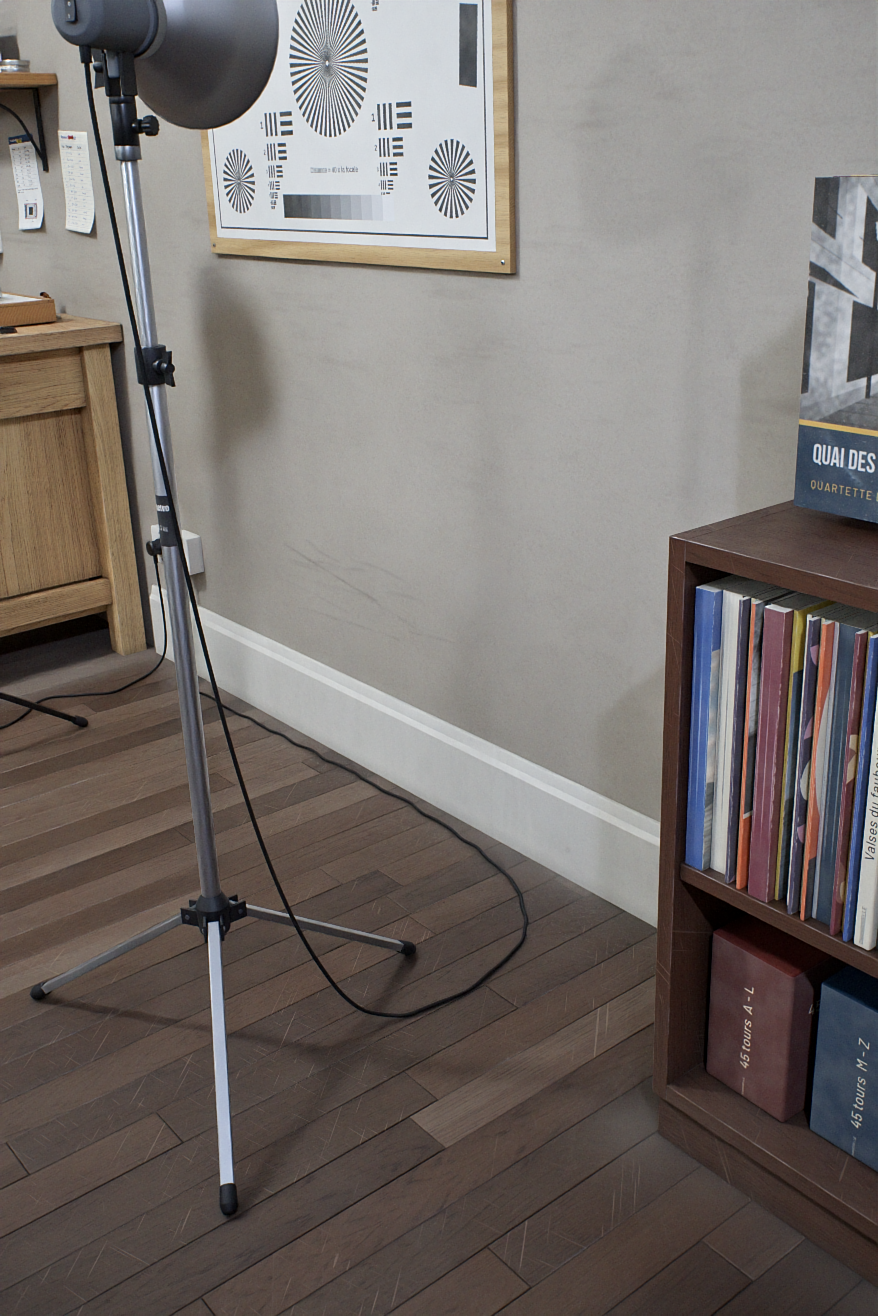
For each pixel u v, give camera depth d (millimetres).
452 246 1964
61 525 3043
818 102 1449
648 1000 1823
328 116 2119
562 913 2037
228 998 1862
